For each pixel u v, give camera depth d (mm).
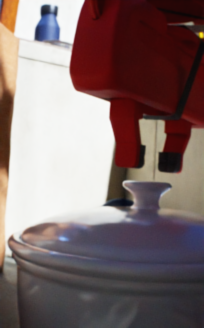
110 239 298
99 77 295
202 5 365
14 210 905
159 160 411
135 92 317
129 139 342
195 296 280
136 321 279
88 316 287
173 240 296
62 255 291
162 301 278
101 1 301
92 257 290
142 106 341
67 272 291
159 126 1016
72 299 293
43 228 339
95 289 284
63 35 1768
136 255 283
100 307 284
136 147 341
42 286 310
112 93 310
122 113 336
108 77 294
